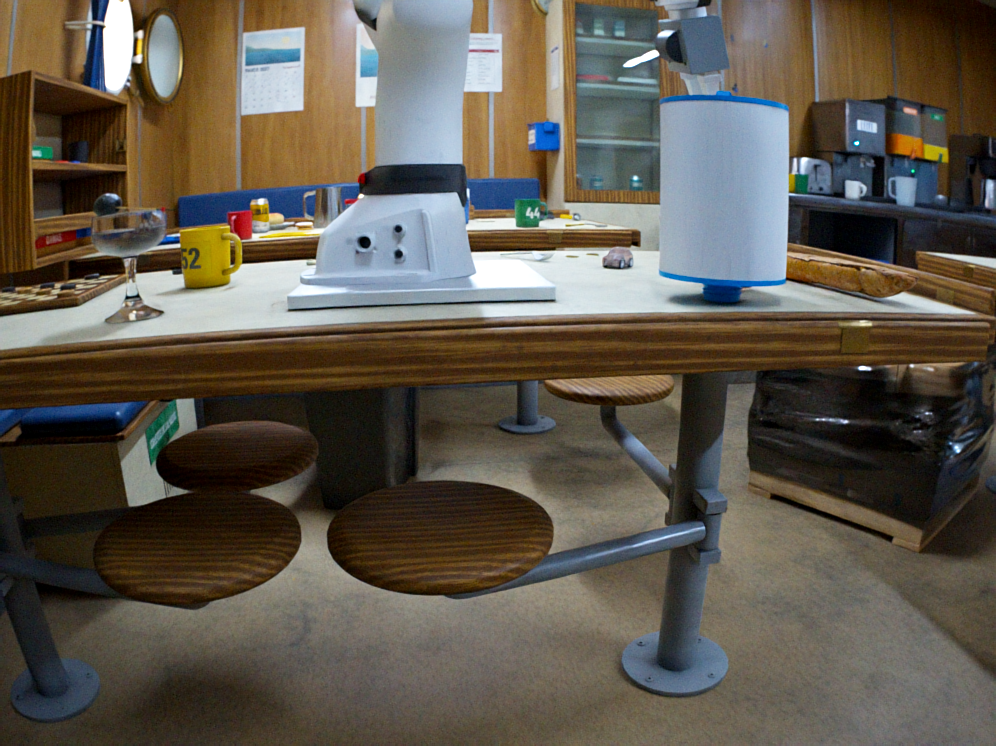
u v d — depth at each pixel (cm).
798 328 74.9
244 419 283.2
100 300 95.8
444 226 86.7
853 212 311.7
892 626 138.6
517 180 337.1
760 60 341.8
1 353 62.6
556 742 113.6
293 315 75.5
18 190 123.5
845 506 186.4
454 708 122.6
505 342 70.0
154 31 241.5
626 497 211.9
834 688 121.3
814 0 335.5
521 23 319.0
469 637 144.8
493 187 336.0
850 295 92.8
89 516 115.3
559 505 207.4
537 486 220.6
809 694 120.6
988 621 134.1
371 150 325.8
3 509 101.2
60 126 177.5
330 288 82.0
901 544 172.7
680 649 128.4
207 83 301.8
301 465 119.9
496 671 133.6
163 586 78.4
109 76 225.5
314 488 218.2
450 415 288.0
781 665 130.5
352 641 142.3
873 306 84.1
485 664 135.8
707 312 76.0
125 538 88.0
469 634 145.9
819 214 370.8
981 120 372.2
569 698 125.3
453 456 245.1
